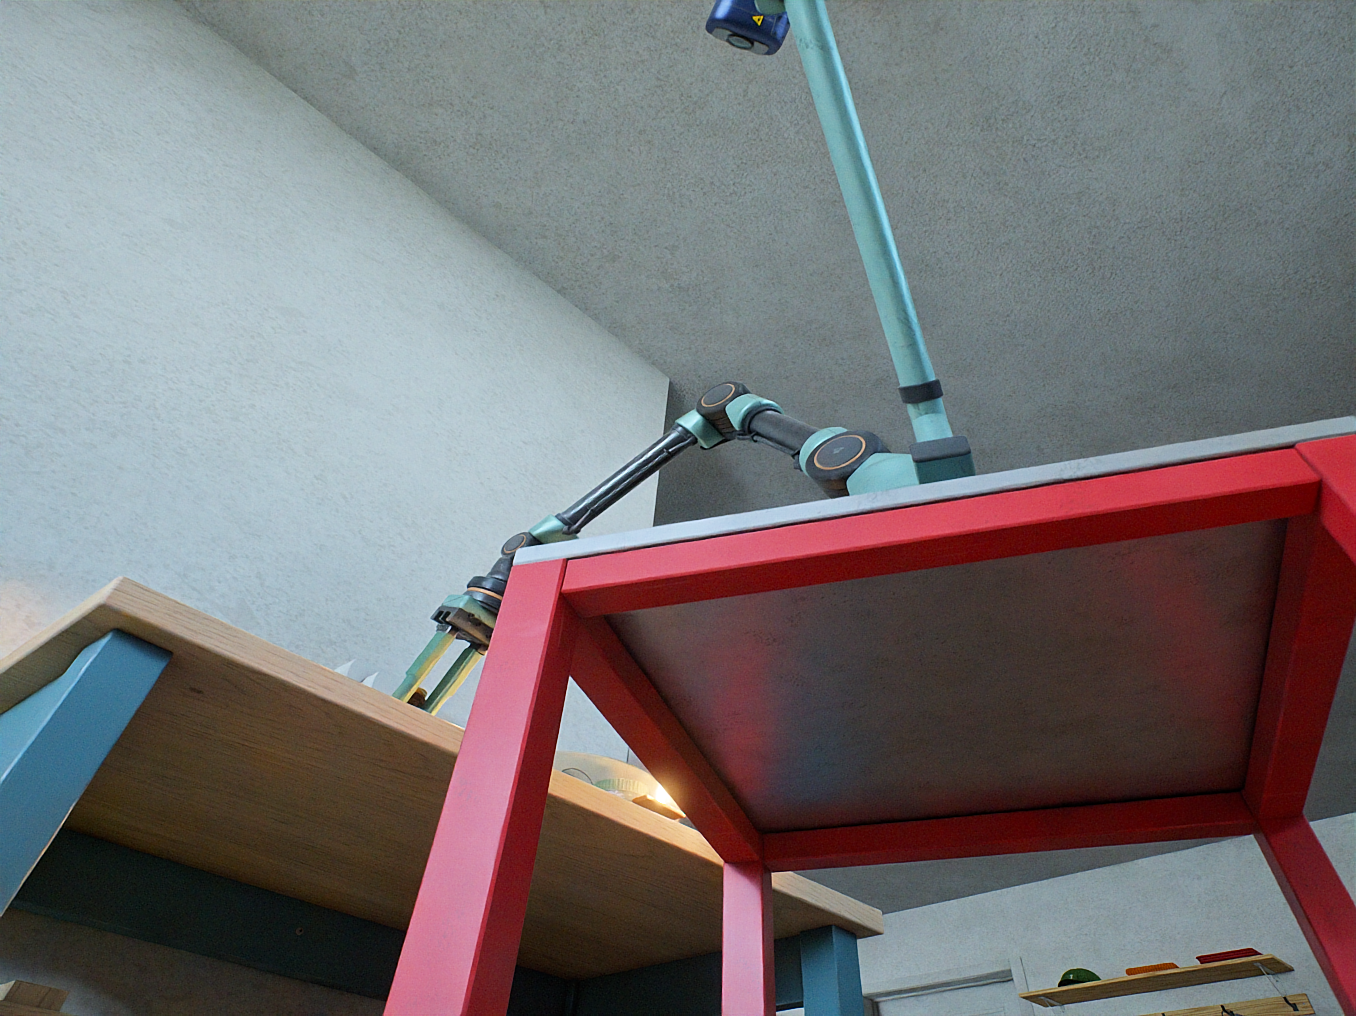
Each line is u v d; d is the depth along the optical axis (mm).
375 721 650
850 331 2272
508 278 2080
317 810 760
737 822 732
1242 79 1801
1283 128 1869
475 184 2016
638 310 2246
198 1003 835
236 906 867
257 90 1784
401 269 1786
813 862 767
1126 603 545
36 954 772
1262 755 637
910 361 707
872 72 1815
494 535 1526
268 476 1253
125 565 1030
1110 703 626
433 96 1876
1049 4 1713
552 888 870
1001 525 458
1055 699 624
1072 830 720
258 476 1240
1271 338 2246
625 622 573
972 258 2112
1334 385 2345
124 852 826
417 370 1635
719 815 705
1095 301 2186
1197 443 466
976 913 4840
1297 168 1929
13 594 925
